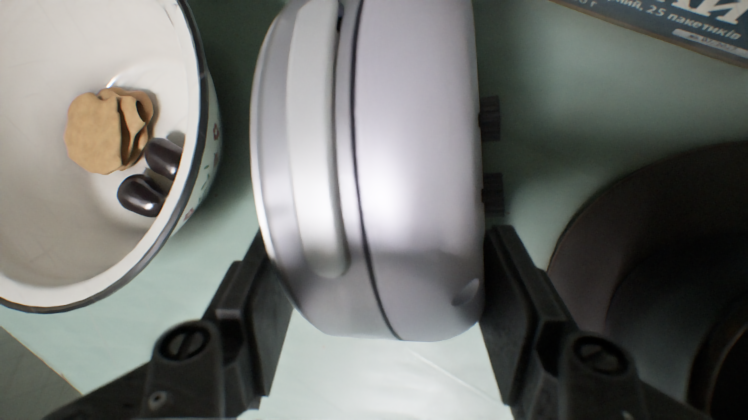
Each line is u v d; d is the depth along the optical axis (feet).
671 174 0.531
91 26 0.769
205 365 0.238
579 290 0.562
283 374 0.718
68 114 0.810
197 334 0.262
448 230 0.267
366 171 0.260
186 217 0.653
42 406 1.825
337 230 0.268
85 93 0.799
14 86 0.781
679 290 0.376
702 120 0.546
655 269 0.462
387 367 0.662
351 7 0.293
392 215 0.262
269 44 0.308
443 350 0.636
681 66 0.556
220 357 0.251
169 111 0.810
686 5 0.477
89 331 0.859
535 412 0.275
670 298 0.381
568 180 0.592
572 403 0.218
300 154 0.264
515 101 0.618
